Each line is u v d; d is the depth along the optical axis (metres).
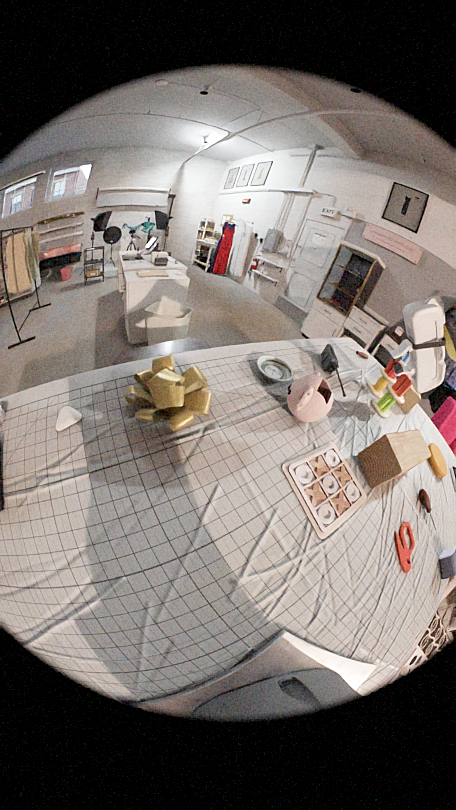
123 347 1.788
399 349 0.258
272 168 2.340
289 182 2.301
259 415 0.371
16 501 0.121
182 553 0.178
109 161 1.606
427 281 1.386
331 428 0.397
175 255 5.415
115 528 0.173
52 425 0.229
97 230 2.759
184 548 0.184
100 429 0.260
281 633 0.102
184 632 0.095
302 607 0.139
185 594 0.138
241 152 2.316
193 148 2.172
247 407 0.377
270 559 0.193
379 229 1.595
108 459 0.234
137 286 1.414
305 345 0.655
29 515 0.122
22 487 0.141
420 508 0.277
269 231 3.190
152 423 0.298
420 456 0.280
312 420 0.354
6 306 1.785
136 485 0.223
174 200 3.778
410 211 1.015
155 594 0.128
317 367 0.567
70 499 0.172
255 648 0.085
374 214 1.524
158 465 0.254
